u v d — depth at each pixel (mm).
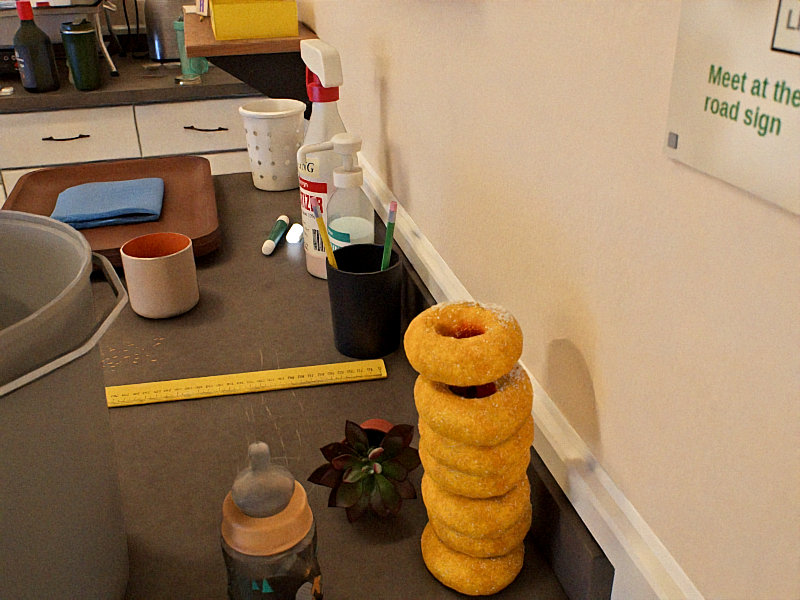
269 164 1272
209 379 765
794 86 286
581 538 486
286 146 1350
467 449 456
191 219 1109
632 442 448
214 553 561
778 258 310
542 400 567
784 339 313
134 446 676
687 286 375
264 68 1443
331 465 587
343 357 806
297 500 478
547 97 500
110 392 747
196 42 1356
